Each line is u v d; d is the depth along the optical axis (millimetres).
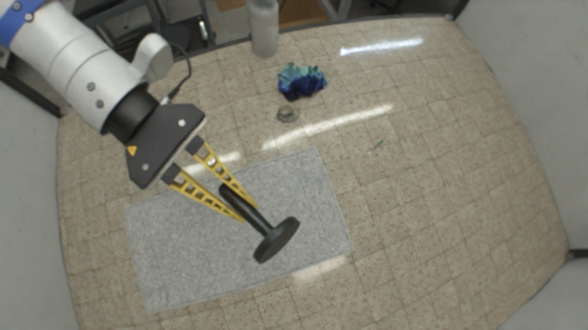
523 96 759
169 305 565
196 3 1913
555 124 650
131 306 557
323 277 615
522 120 797
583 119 533
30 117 561
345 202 674
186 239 620
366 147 724
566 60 530
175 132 220
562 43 520
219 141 707
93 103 169
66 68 154
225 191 281
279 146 711
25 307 376
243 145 707
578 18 439
